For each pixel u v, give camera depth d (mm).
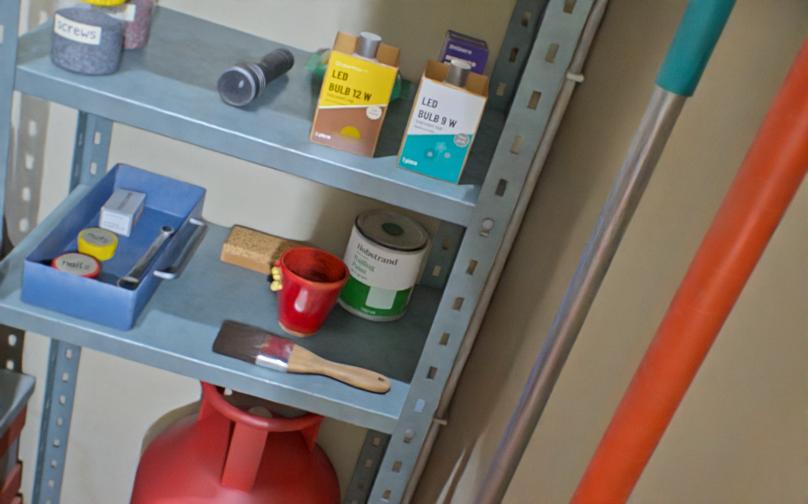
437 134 973
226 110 993
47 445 1611
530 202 1314
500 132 1185
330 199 1358
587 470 499
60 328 1086
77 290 1075
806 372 433
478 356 1363
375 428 1117
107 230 1228
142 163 1356
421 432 1111
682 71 581
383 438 1543
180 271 1155
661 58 850
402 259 1230
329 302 1163
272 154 959
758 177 402
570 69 1199
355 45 1006
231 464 1258
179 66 1062
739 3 681
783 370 455
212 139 957
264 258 1284
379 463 1562
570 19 867
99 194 1281
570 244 990
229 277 1263
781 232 502
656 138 606
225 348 1107
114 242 1208
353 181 966
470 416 1280
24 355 1540
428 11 1218
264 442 1235
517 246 1312
